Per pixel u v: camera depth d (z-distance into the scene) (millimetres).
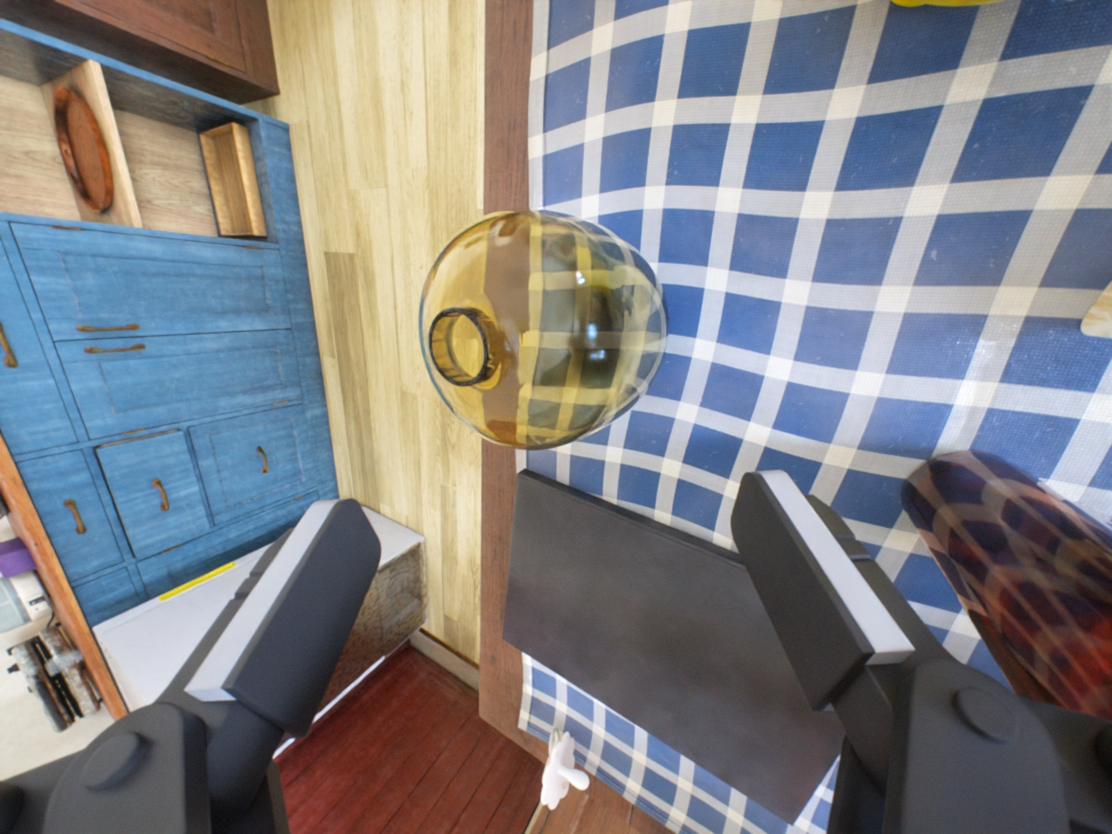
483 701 393
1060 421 144
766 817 258
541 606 296
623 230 203
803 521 67
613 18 180
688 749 262
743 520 84
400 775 1452
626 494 245
